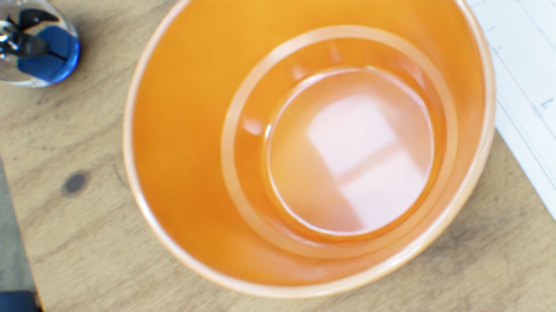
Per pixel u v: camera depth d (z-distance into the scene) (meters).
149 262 0.286
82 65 0.339
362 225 0.273
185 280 0.281
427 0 0.213
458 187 0.166
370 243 0.235
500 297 0.261
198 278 0.280
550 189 0.275
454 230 0.275
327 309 0.268
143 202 0.175
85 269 0.289
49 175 0.313
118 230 0.295
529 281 0.262
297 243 0.239
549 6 0.311
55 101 0.332
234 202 0.245
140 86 0.194
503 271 0.265
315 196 0.281
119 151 0.312
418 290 0.266
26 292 1.056
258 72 0.269
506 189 0.279
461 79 0.223
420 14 0.228
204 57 0.231
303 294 0.159
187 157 0.222
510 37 0.307
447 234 0.274
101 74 0.334
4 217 1.180
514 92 0.295
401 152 0.284
